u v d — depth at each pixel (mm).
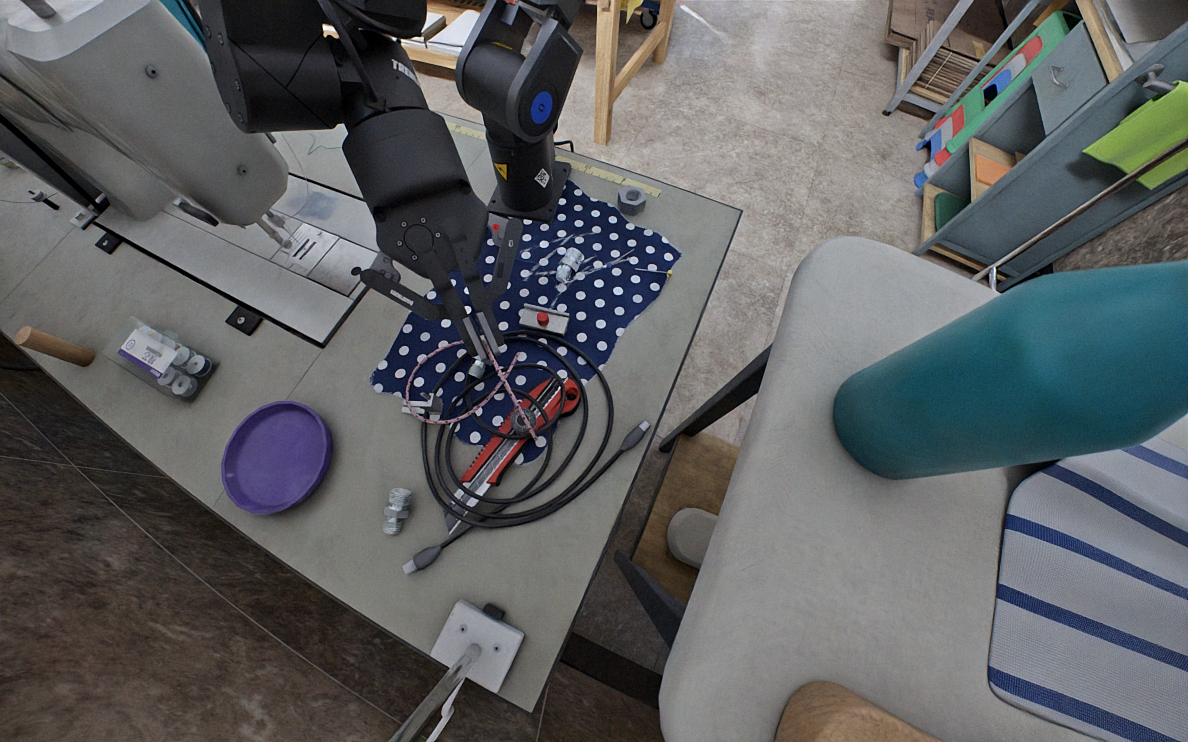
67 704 197
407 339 358
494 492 308
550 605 279
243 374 343
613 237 405
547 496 308
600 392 341
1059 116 822
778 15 2005
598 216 416
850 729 151
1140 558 192
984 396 140
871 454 212
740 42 1870
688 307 375
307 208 417
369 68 202
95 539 351
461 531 291
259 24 152
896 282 283
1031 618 194
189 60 212
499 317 367
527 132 307
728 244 406
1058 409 116
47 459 418
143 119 205
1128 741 168
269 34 157
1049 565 198
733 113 1635
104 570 321
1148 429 104
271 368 345
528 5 271
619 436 327
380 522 298
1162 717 172
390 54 207
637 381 346
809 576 207
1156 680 178
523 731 445
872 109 1691
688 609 223
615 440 326
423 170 219
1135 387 99
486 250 397
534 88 281
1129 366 99
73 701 201
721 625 200
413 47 1500
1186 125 656
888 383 192
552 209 411
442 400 336
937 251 1295
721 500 780
